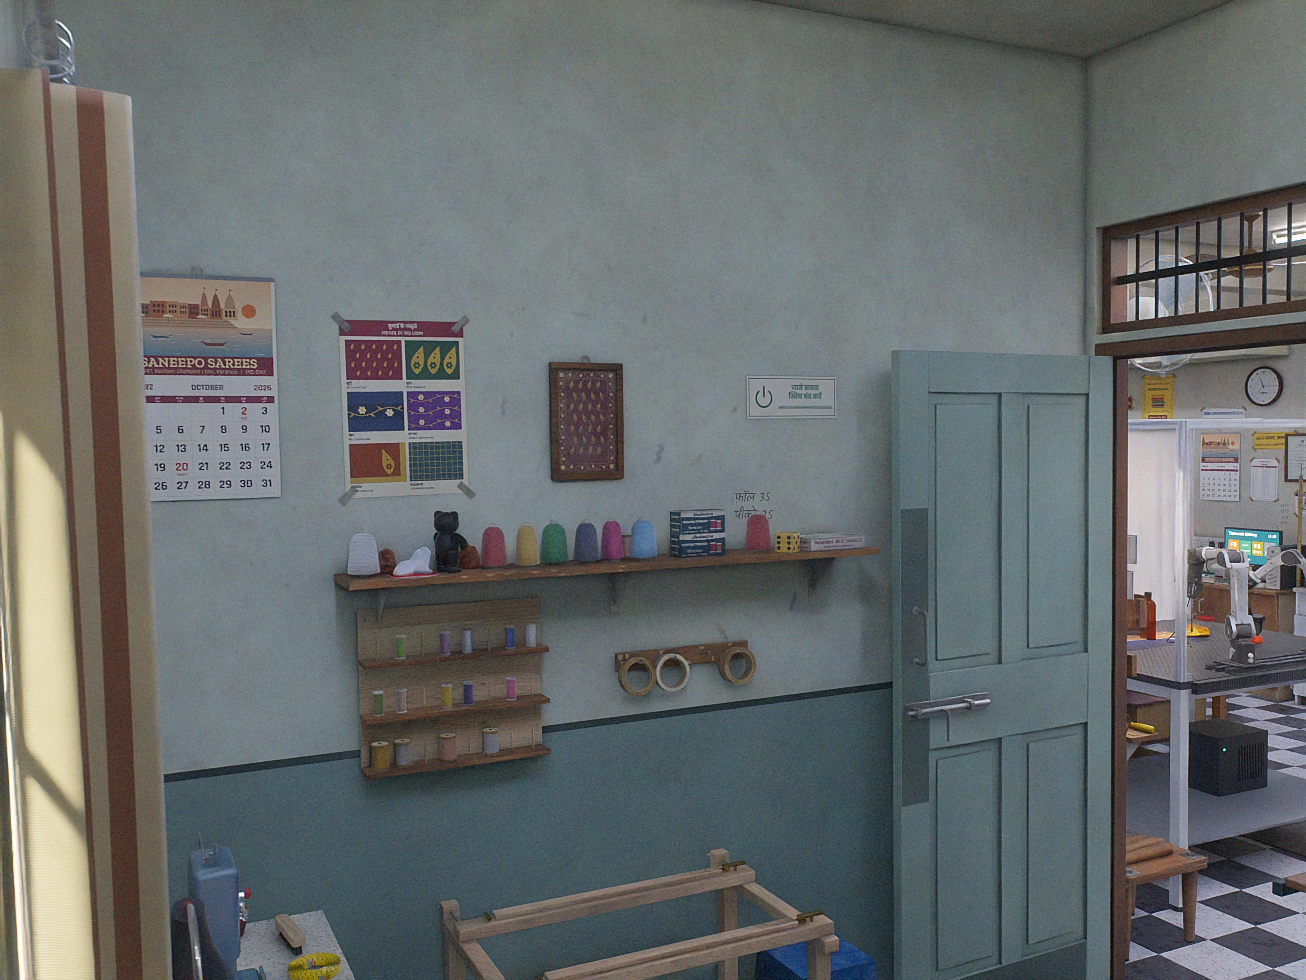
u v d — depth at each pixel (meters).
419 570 2.636
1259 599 7.748
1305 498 7.923
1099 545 3.587
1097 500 3.576
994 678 3.404
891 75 3.330
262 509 2.625
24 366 1.060
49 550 1.067
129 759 1.171
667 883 2.829
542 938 2.962
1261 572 4.797
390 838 2.781
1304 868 4.719
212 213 2.555
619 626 3.023
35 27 2.393
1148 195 3.455
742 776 3.202
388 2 2.703
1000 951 3.465
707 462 3.117
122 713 1.165
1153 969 3.849
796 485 3.243
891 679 3.412
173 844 2.569
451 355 2.799
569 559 2.954
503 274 2.850
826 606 3.302
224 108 2.557
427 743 2.804
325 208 2.659
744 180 3.134
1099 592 3.595
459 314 2.805
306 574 2.672
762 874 3.243
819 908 3.331
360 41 2.679
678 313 3.062
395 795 2.782
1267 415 8.162
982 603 3.379
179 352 2.531
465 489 2.827
